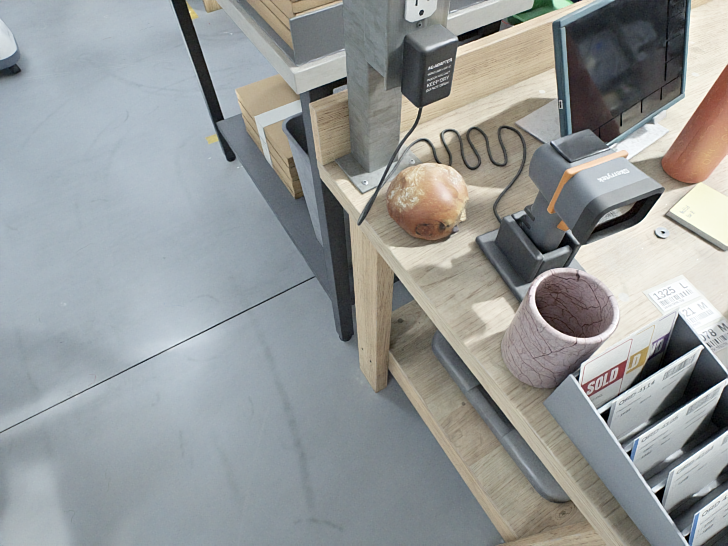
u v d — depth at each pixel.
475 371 0.490
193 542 1.081
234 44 2.278
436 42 0.405
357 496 1.130
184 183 1.744
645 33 0.569
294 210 1.364
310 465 1.172
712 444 0.356
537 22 0.663
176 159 1.820
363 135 0.577
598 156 0.391
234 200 1.690
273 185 1.423
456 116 0.689
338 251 0.991
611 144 0.602
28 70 2.186
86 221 1.647
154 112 1.989
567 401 0.402
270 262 1.530
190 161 1.812
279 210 1.365
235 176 1.760
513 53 0.674
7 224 1.646
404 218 0.541
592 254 0.542
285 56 0.609
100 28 2.387
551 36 0.691
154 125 1.940
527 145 0.650
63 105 2.029
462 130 0.671
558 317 0.459
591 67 0.537
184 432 1.224
